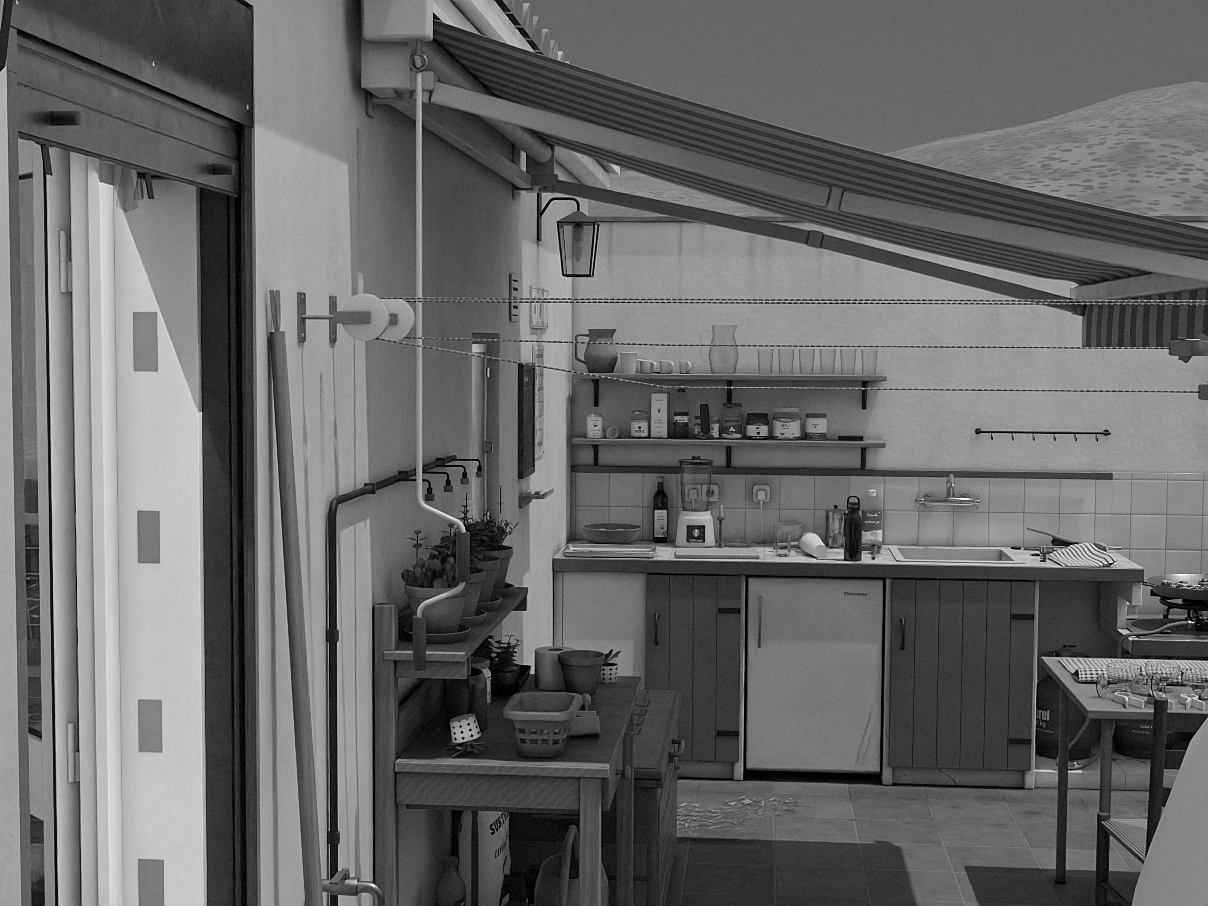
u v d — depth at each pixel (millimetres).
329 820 3247
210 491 2752
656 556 6746
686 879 5456
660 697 5553
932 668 6570
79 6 2025
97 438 2687
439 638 3662
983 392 7110
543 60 3444
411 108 3634
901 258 5212
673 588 6644
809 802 6381
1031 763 6577
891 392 7146
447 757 3622
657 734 5028
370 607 3567
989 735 6567
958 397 7121
